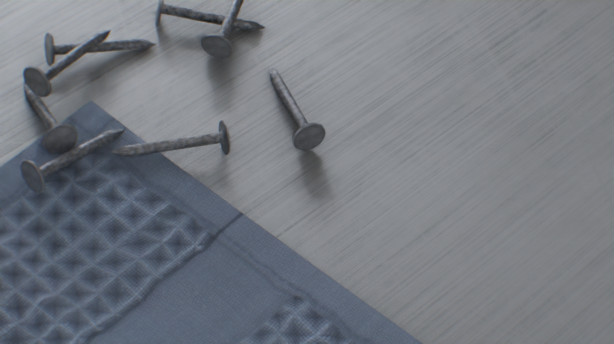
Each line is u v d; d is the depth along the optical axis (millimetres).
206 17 459
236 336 390
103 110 432
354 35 469
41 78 424
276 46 461
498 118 454
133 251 402
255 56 457
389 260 416
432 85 459
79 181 415
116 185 415
